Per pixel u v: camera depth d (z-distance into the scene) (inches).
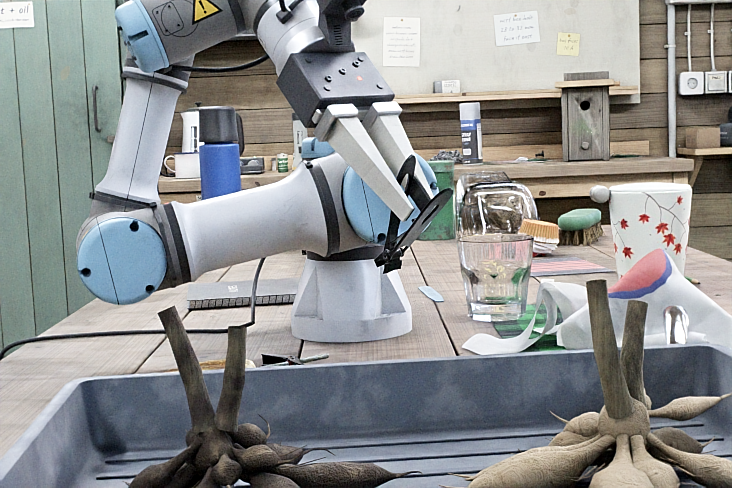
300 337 43.75
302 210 37.91
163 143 40.82
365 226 37.80
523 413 29.92
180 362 23.30
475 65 145.46
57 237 132.78
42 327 133.98
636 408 23.68
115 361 40.91
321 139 34.06
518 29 144.92
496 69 145.54
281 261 70.28
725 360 29.14
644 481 21.82
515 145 147.62
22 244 132.85
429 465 26.60
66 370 39.67
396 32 144.85
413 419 29.70
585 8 144.74
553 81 145.77
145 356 41.67
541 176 127.65
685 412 24.55
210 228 37.26
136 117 40.13
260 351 41.77
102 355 42.14
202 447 22.99
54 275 133.28
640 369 24.10
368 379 29.65
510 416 29.88
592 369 30.10
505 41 145.08
